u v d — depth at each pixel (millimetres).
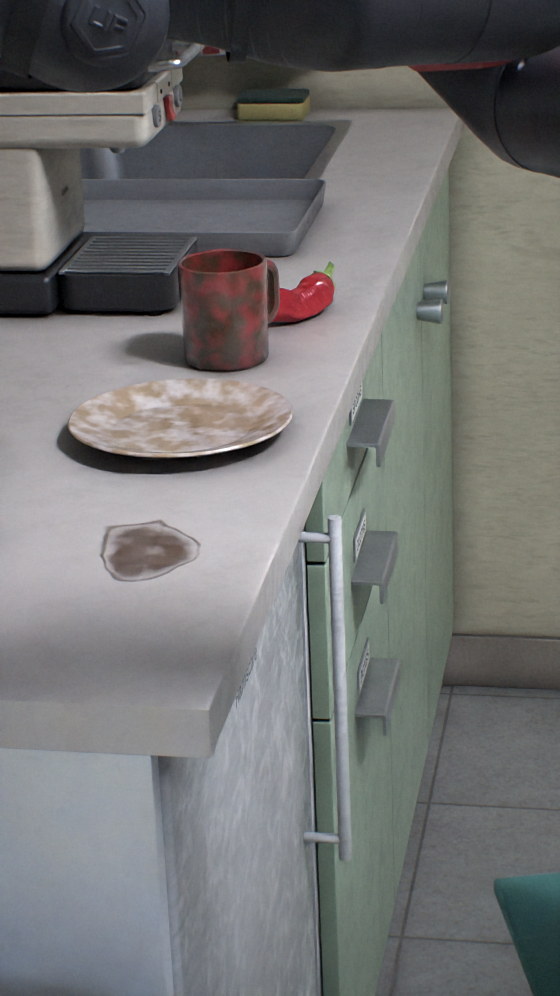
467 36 1046
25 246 2086
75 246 2195
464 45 1051
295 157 2923
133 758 1338
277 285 1987
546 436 3115
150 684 1352
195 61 3013
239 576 1502
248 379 1906
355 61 1029
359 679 2153
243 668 1427
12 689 1354
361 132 2844
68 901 1386
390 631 2425
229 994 1608
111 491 1667
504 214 3008
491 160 2984
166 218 2449
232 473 1691
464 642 3248
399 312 2441
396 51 1034
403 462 2515
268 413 1781
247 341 1919
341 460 2004
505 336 3073
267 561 1525
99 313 2119
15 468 1724
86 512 1628
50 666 1383
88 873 1376
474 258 3040
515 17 1051
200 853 1489
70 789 1355
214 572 1511
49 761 1351
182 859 1430
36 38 917
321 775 1998
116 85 949
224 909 1580
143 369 1947
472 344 3086
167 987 1398
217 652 1390
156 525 1597
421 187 2543
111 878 1374
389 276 2193
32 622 1447
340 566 1839
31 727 1344
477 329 3077
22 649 1408
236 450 1739
